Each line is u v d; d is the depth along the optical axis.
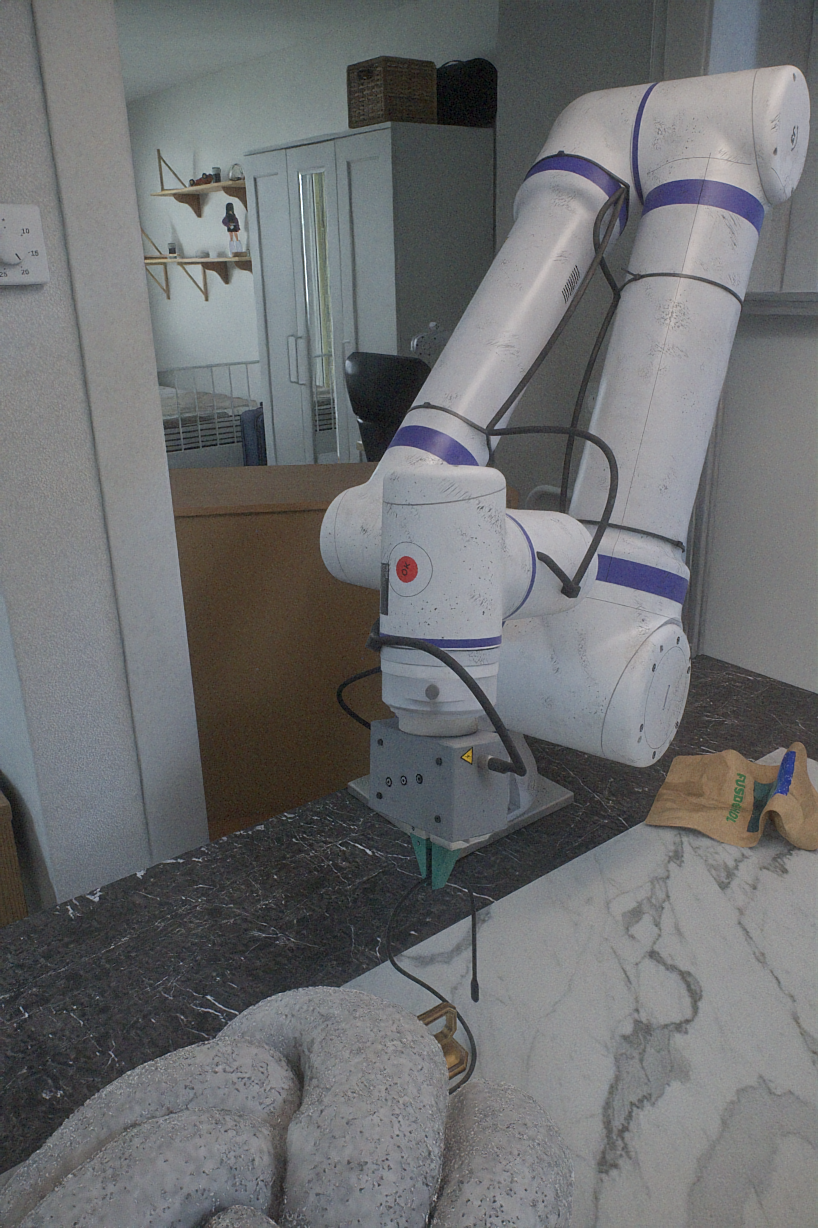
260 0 4.042
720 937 0.973
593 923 0.997
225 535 2.129
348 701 2.410
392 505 0.752
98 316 1.110
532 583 0.811
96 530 1.186
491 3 3.790
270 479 2.282
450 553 0.734
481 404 0.974
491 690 0.771
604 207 1.047
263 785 2.428
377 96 3.639
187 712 1.318
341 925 1.005
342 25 4.504
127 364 1.145
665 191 1.038
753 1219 0.694
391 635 0.759
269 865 1.108
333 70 4.671
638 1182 0.722
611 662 0.974
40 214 1.057
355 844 1.143
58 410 1.121
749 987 0.908
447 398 0.970
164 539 1.231
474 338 1.000
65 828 1.265
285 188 4.286
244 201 5.515
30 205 1.030
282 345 4.625
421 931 0.993
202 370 6.540
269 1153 0.561
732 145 1.010
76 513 1.165
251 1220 0.497
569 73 2.111
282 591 2.229
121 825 1.314
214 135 5.706
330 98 4.739
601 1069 0.821
